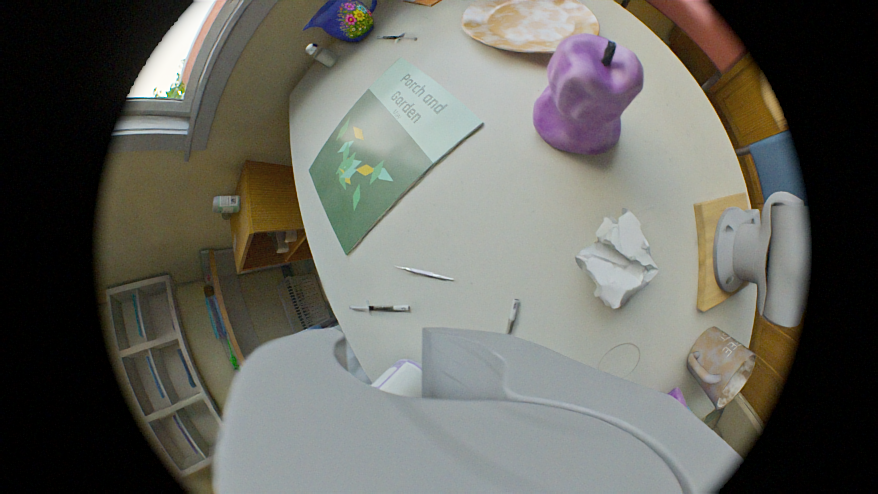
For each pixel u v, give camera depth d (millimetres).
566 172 177
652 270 118
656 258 148
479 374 56
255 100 302
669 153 122
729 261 75
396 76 224
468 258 227
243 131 361
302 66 312
